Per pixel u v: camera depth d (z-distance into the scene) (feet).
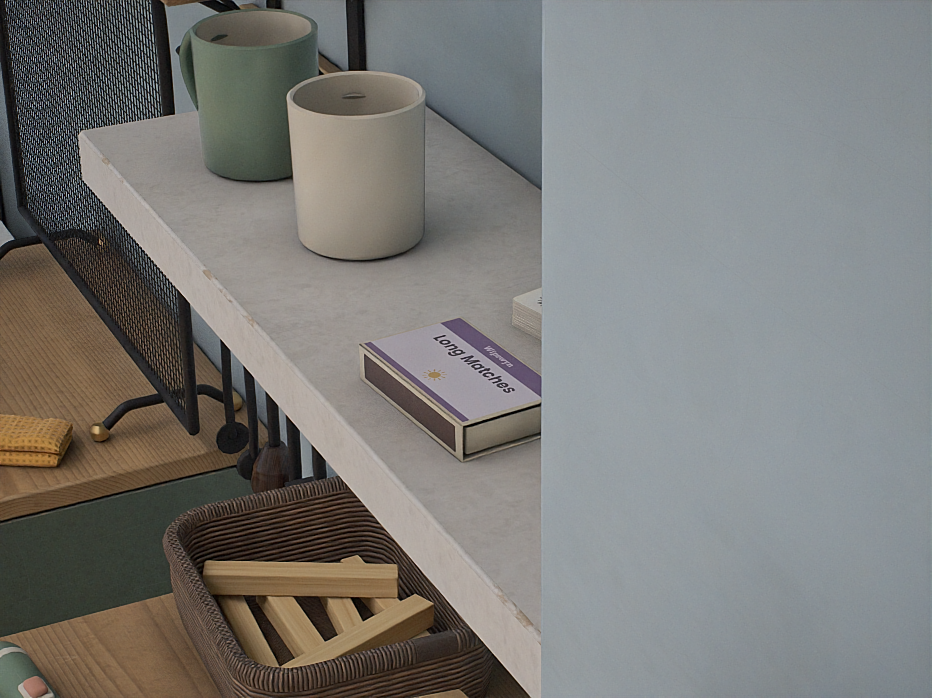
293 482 6.154
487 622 3.342
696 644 2.310
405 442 3.701
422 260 4.376
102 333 7.537
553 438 2.536
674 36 2.086
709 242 2.106
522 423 3.676
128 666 5.397
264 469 6.334
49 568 6.699
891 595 1.940
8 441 6.669
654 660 2.412
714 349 2.141
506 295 4.222
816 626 2.072
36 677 5.123
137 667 5.393
